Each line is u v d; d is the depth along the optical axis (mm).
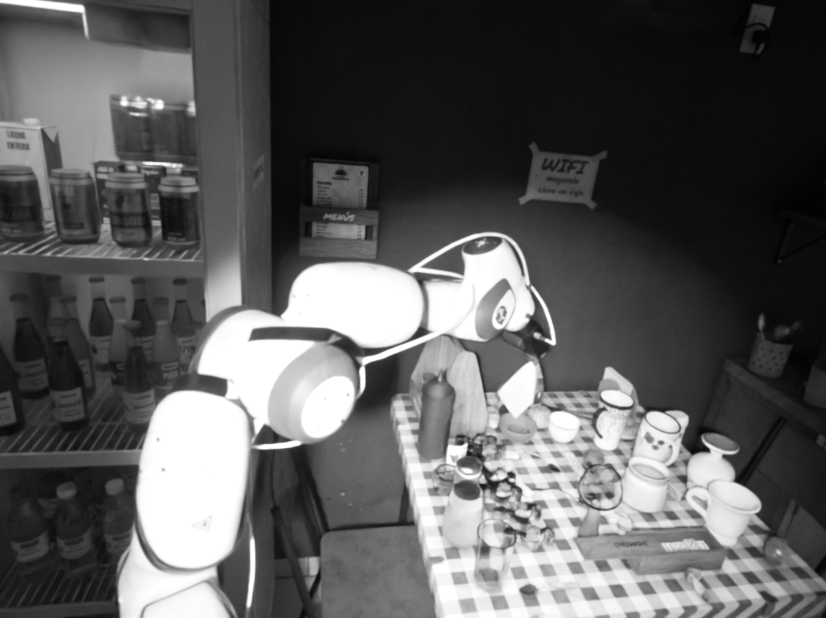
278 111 1296
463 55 1324
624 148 1488
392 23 1270
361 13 1251
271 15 1220
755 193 1615
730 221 1635
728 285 1721
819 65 1501
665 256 1640
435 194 1441
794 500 1466
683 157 1530
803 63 1490
